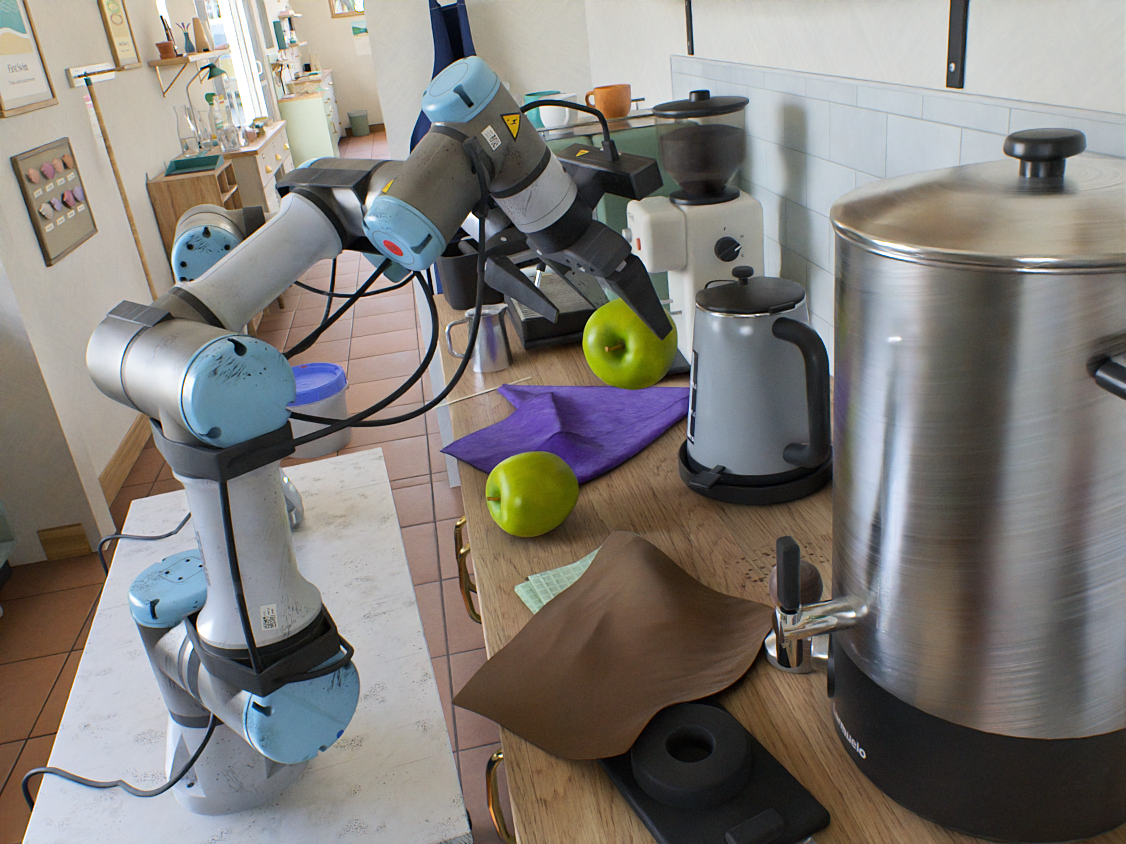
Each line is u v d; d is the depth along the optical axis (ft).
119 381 2.107
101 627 3.525
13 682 7.713
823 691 2.457
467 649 7.479
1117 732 1.829
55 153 10.634
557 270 2.926
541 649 2.705
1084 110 2.421
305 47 40.511
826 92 3.884
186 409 1.904
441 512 9.564
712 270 4.272
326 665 2.234
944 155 3.102
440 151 2.292
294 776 2.697
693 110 3.988
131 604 2.447
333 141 32.685
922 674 1.897
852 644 2.076
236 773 2.582
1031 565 1.678
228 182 15.855
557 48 8.514
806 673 2.527
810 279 4.386
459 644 7.546
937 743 1.937
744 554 3.079
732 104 4.009
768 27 4.427
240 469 1.968
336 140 34.076
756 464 3.324
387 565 3.709
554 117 4.754
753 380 3.228
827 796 2.143
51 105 10.707
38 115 10.449
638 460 3.774
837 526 2.062
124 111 13.716
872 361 1.753
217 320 2.257
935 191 1.739
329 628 2.353
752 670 2.561
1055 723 1.808
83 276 10.989
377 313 16.265
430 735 2.810
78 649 8.056
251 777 2.597
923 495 1.742
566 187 2.545
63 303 10.260
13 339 8.643
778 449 3.306
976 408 1.607
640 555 2.956
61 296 10.238
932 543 1.766
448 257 5.725
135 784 2.752
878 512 1.855
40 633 8.331
